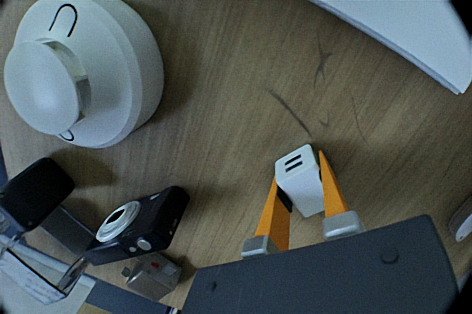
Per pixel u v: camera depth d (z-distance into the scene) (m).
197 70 0.161
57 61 0.109
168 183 0.216
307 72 0.151
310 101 0.159
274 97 0.162
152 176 0.215
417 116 0.151
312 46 0.142
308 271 0.089
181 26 0.148
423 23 0.110
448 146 0.157
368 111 0.156
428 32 0.111
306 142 0.175
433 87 0.140
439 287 0.056
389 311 0.060
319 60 0.146
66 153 0.218
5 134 0.221
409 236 0.074
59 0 0.116
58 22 0.118
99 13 0.119
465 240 0.196
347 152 0.173
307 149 0.169
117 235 0.189
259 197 0.207
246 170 0.195
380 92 0.148
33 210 0.185
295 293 0.085
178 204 0.200
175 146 0.195
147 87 0.146
